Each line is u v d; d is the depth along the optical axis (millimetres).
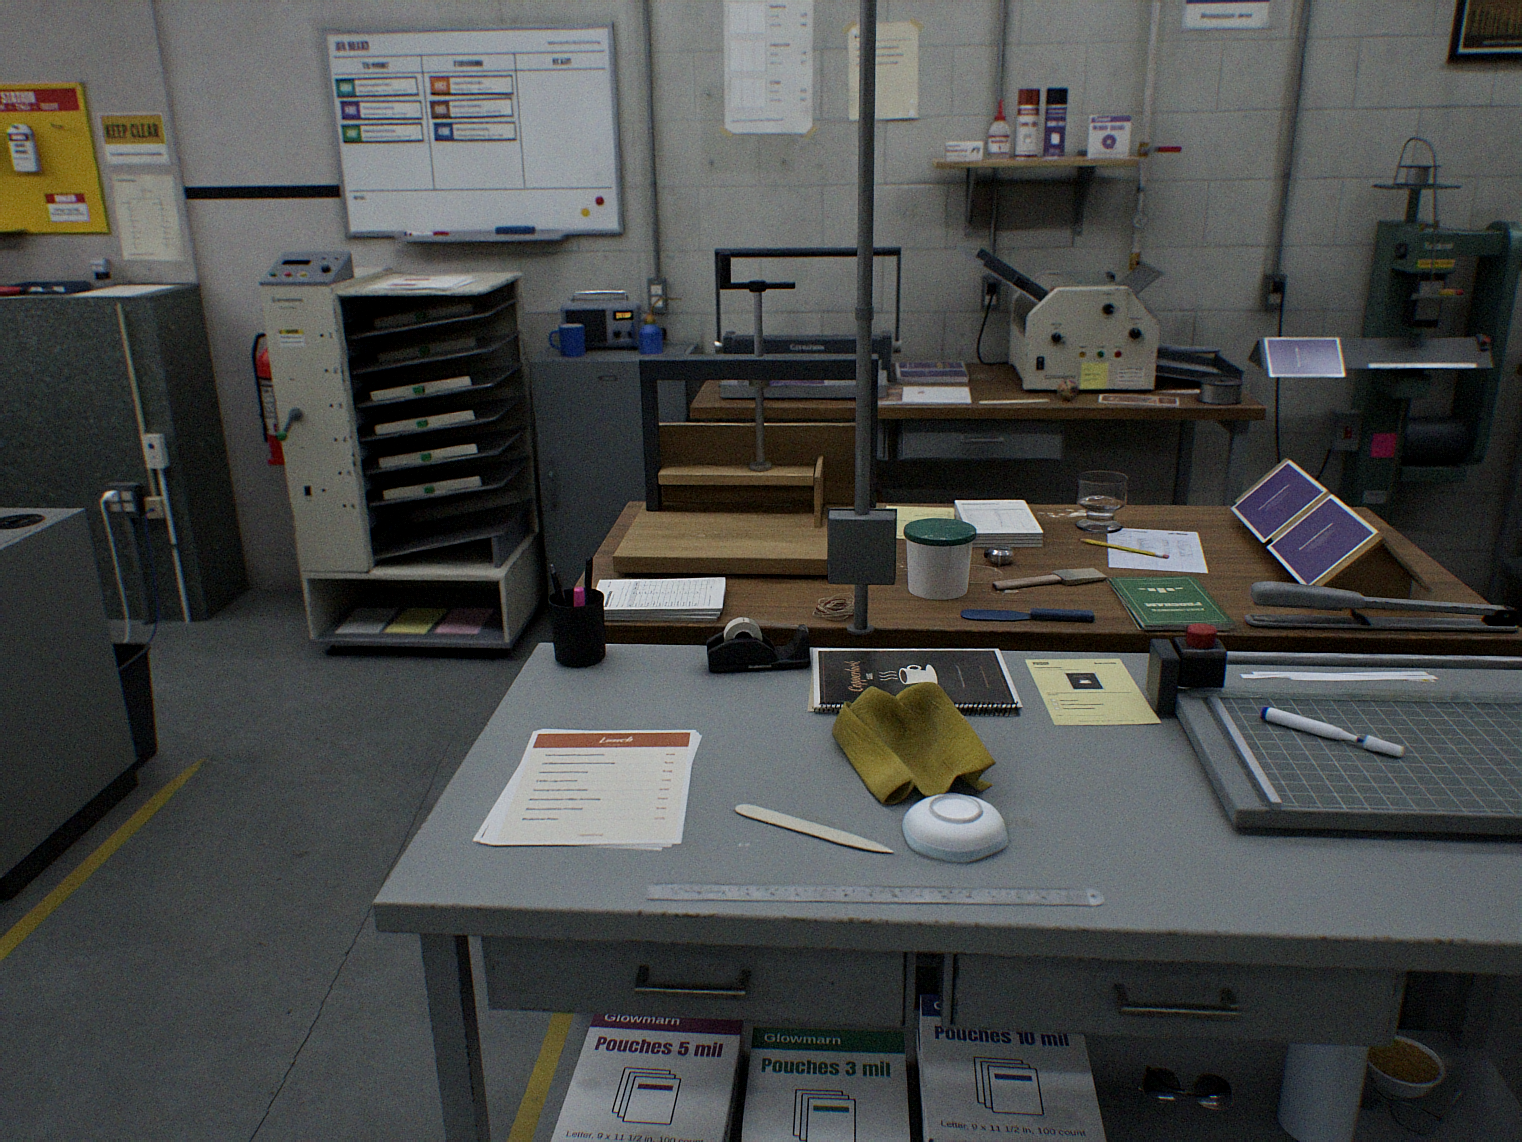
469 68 4027
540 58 3999
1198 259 4054
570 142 4078
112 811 3193
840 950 1325
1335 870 1332
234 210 4257
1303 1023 1308
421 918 1307
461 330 4155
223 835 3075
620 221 4147
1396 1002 1302
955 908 1279
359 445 3884
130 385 4154
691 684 1802
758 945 1284
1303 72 3844
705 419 3641
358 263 4284
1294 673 1802
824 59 3944
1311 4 3780
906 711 1580
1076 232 4028
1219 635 1949
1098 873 1334
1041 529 2363
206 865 2950
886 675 1801
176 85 4134
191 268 4317
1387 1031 1304
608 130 4056
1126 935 1244
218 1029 2410
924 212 4075
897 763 1516
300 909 2777
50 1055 2349
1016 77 3915
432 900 1307
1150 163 3968
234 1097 2239
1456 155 3887
